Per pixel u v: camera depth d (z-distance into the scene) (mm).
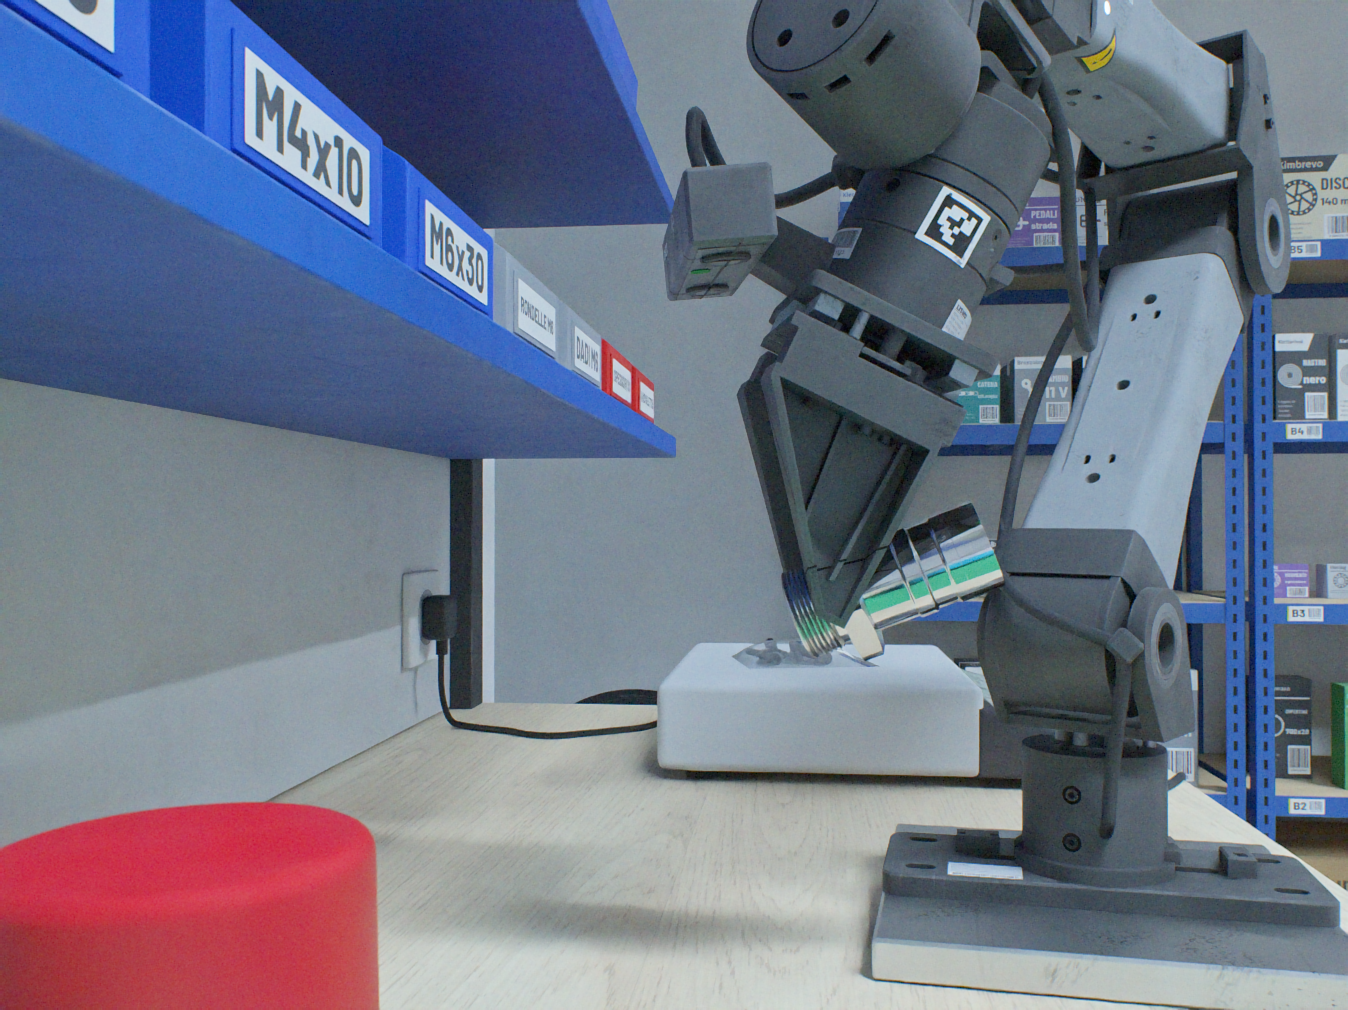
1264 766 2455
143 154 229
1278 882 518
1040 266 638
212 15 286
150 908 114
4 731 525
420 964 496
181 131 243
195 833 137
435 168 976
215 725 712
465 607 1177
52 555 559
